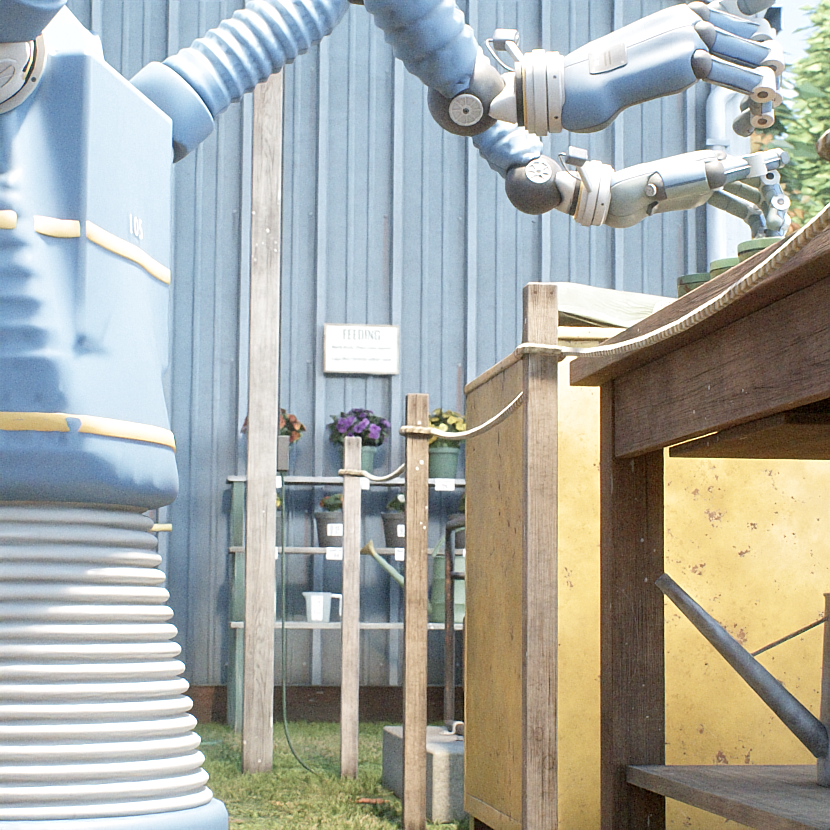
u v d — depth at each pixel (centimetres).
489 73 211.4
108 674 228.8
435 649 820.7
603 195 275.6
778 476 340.1
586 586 333.9
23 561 228.9
